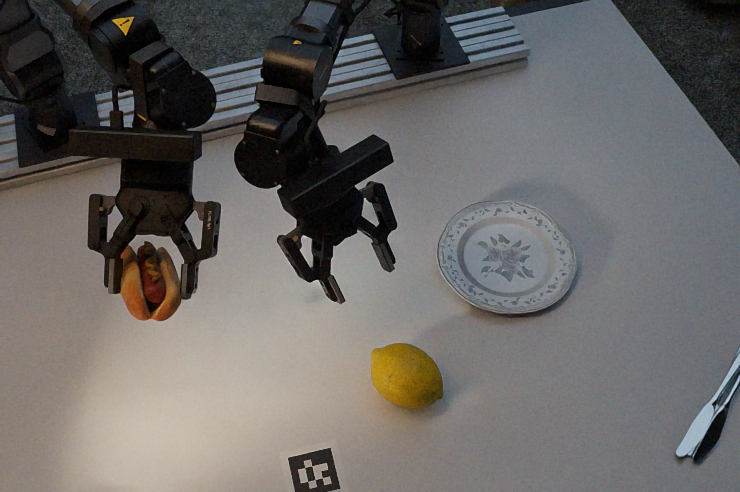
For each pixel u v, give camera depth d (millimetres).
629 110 1348
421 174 1269
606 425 1027
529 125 1329
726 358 1080
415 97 1367
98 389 1059
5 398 1051
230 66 1354
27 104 1171
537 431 1023
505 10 1503
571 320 1116
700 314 1120
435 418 1034
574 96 1367
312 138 885
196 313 1125
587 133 1318
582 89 1377
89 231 869
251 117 819
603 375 1068
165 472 994
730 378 1049
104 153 795
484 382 1063
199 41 2762
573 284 1150
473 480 987
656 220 1215
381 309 1128
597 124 1330
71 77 2668
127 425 1030
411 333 1106
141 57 784
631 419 1031
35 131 1258
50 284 1154
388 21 2820
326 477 990
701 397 1048
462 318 1119
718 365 1074
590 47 1439
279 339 1101
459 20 1420
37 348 1094
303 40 842
